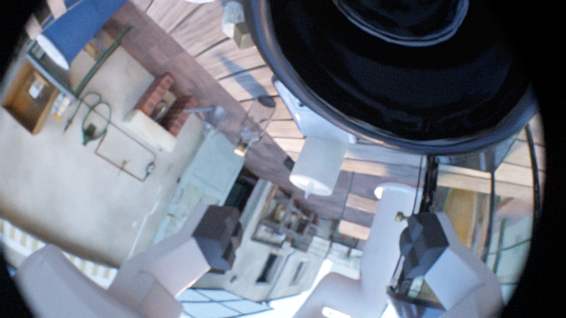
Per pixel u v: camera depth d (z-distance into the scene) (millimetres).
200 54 288
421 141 84
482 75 64
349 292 345
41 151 1111
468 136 62
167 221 2268
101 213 1765
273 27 68
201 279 3130
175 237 57
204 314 1969
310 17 118
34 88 795
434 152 81
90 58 1353
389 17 116
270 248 4527
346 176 2332
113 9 733
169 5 197
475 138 57
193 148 2689
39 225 1087
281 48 77
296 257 6120
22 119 832
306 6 114
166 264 51
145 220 2040
